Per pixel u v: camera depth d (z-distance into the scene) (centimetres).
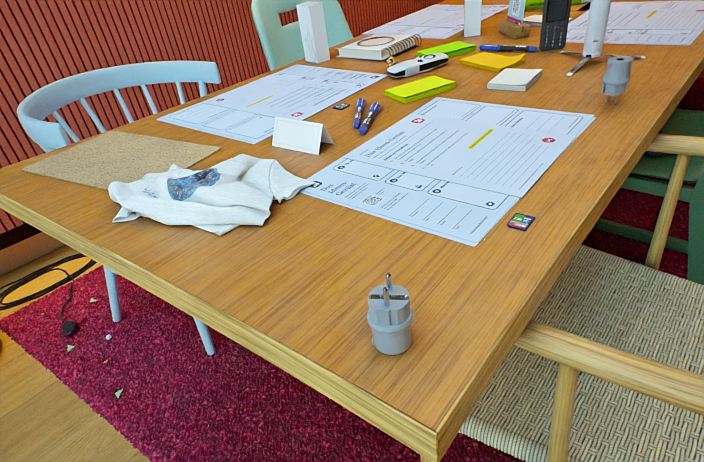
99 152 91.1
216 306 52.0
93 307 172.8
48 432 133.7
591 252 98.3
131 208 68.2
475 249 55.6
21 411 140.6
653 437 66.4
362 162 77.6
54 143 115.3
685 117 142.7
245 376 139.3
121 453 125.7
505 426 68.6
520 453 66.4
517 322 47.2
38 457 127.9
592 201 61.5
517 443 66.6
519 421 69.4
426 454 39.2
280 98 108.7
